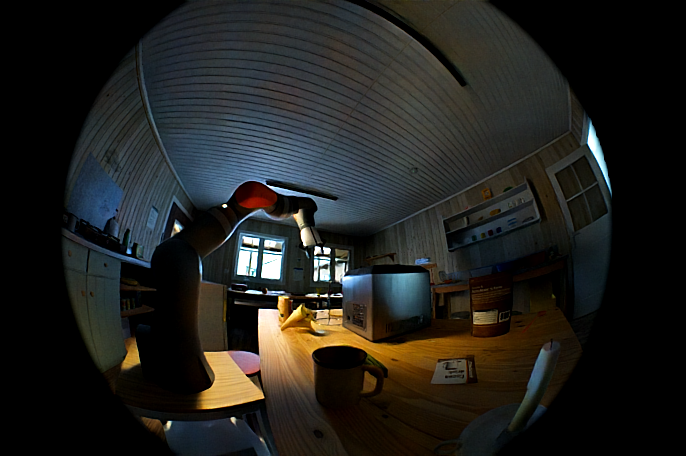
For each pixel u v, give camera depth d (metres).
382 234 4.058
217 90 0.768
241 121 1.179
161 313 0.196
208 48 0.341
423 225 2.945
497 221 1.571
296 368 0.266
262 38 0.450
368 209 3.095
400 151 1.630
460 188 2.156
